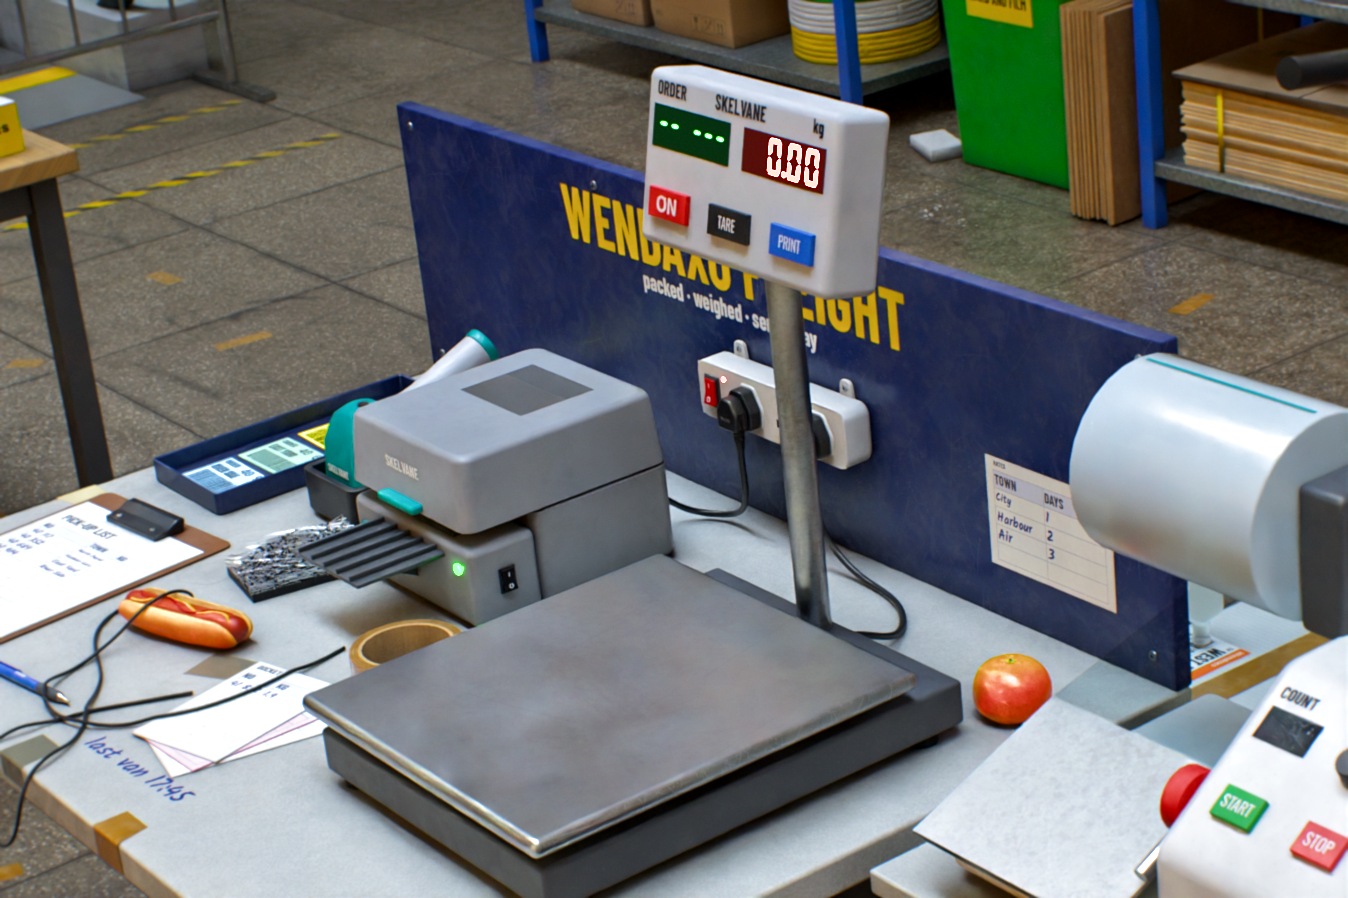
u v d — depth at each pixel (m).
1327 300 5.403
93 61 7.828
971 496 2.516
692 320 2.786
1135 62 5.817
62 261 4.097
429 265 3.175
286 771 2.409
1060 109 6.072
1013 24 6.099
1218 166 5.702
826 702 2.249
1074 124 5.885
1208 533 2.012
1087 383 2.346
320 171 6.849
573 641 2.392
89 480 4.209
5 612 2.749
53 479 5.241
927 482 2.562
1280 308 5.390
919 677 2.336
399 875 2.235
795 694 2.266
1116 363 2.310
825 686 2.273
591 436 2.623
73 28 7.311
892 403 2.568
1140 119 5.797
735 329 2.732
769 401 2.663
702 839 2.204
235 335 5.851
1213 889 1.908
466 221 3.080
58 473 5.265
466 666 2.370
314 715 2.341
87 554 2.855
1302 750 1.925
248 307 6.002
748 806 2.223
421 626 2.527
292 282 6.120
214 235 6.477
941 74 7.060
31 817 4.083
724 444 2.808
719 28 6.945
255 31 8.180
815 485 2.380
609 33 7.247
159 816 2.360
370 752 2.276
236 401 5.508
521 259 3.012
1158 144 5.804
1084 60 5.812
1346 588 1.989
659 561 2.518
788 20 6.996
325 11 8.312
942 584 2.590
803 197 2.202
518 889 2.160
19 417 5.549
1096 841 2.036
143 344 5.859
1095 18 5.757
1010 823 2.083
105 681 2.600
